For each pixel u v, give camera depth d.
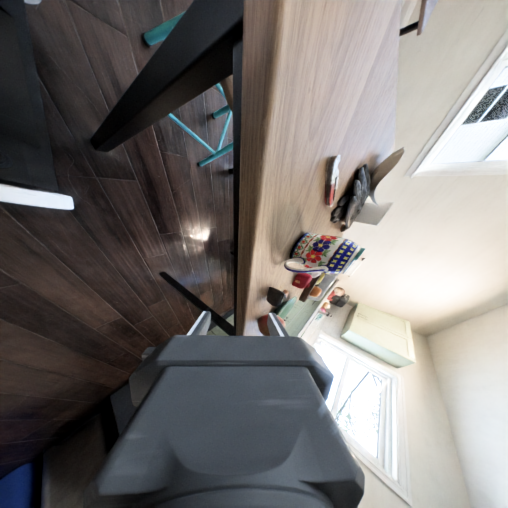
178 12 0.447
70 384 0.837
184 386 0.064
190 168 0.696
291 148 0.123
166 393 0.060
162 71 0.160
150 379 0.075
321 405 0.059
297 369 0.076
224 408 0.056
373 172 0.392
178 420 0.051
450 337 1.867
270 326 0.150
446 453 1.176
